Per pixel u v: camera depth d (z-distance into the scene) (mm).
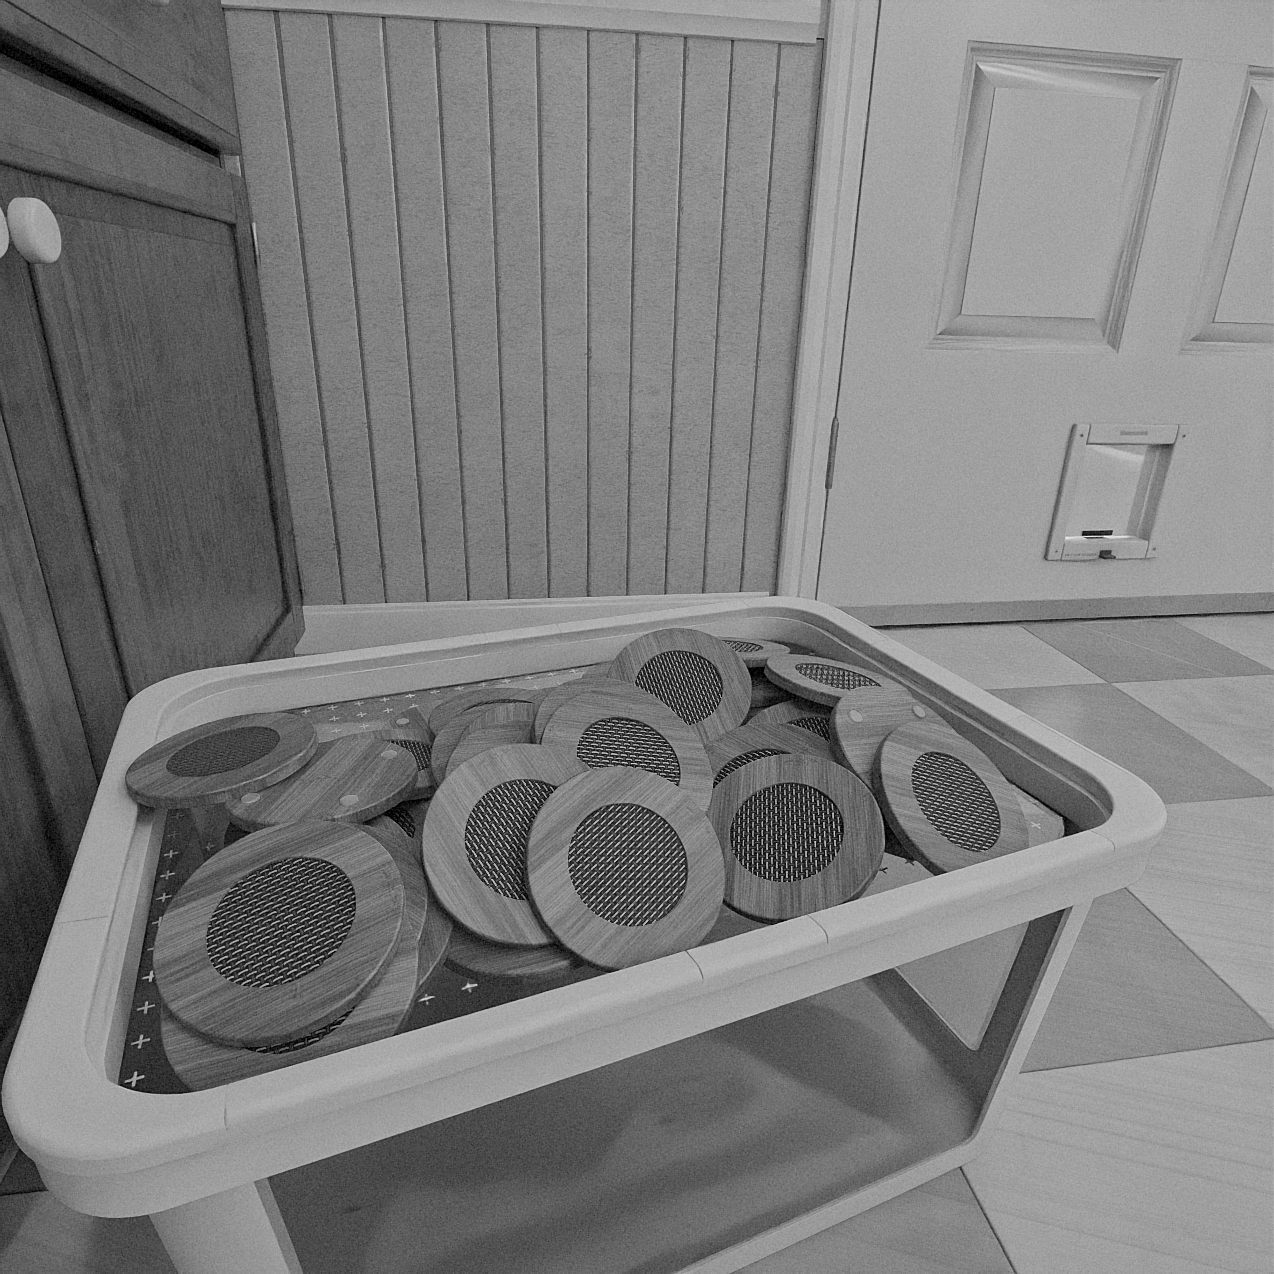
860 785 439
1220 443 1387
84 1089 277
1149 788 465
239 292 910
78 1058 289
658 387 1215
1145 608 1486
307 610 1256
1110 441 1344
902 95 1115
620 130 1082
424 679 641
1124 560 1446
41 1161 261
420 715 586
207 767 448
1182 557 1461
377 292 1112
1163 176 1206
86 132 564
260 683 595
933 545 1380
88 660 545
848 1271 474
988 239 1206
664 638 580
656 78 1065
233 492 857
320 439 1173
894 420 1287
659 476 1266
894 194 1161
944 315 1246
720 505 1298
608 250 1135
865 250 1184
